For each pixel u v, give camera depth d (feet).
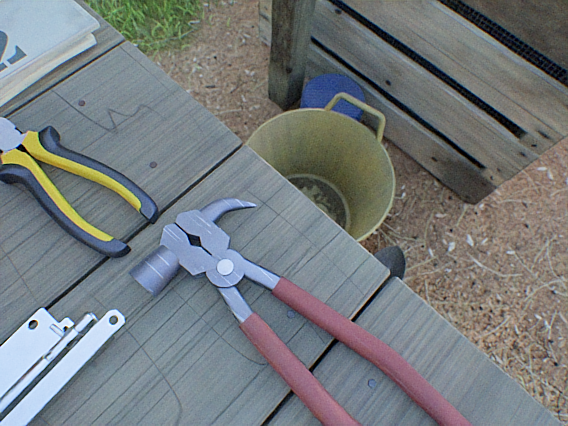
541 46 2.499
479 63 2.901
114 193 0.929
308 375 0.753
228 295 0.810
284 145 3.661
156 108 1.030
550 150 4.456
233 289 0.817
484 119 3.210
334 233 0.923
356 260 0.900
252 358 0.806
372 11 3.278
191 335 0.816
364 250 0.911
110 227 0.896
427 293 3.727
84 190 0.928
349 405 0.782
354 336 0.789
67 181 0.934
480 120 3.246
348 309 0.856
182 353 0.801
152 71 1.076
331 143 3.658
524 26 2.492
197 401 0.769
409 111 4.195
